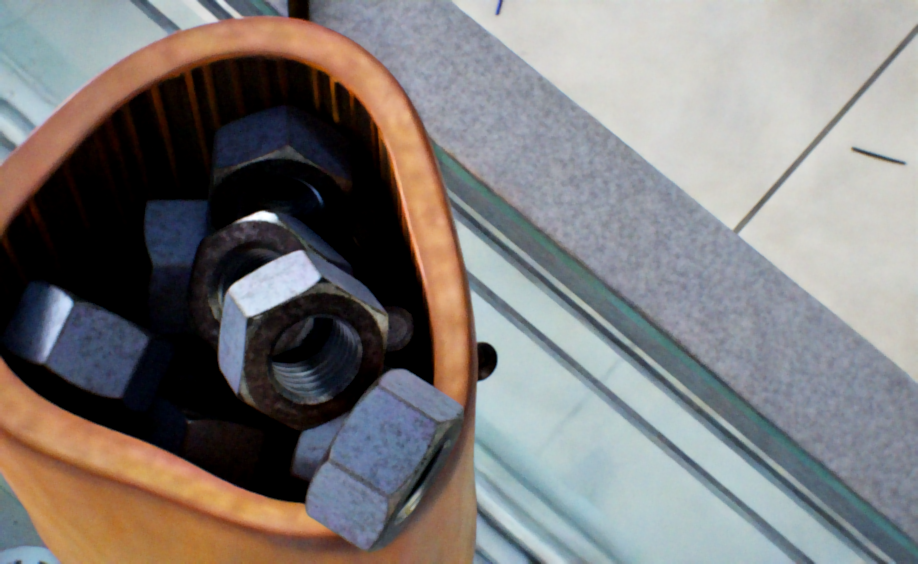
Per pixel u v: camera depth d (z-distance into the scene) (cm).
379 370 54.0
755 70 176.2
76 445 53.1
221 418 55.9
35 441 53.1
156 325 58.0
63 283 59.9
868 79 176.1
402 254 58.9
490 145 73.5
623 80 176.0
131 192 59.5
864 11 177.5
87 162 56.4
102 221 59.6
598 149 73.5
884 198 173.6
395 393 50.4
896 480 70.7
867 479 70.7
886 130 175.0
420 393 51.2
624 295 72.2
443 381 53.5
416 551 56.1
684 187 173.8
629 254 72.6
